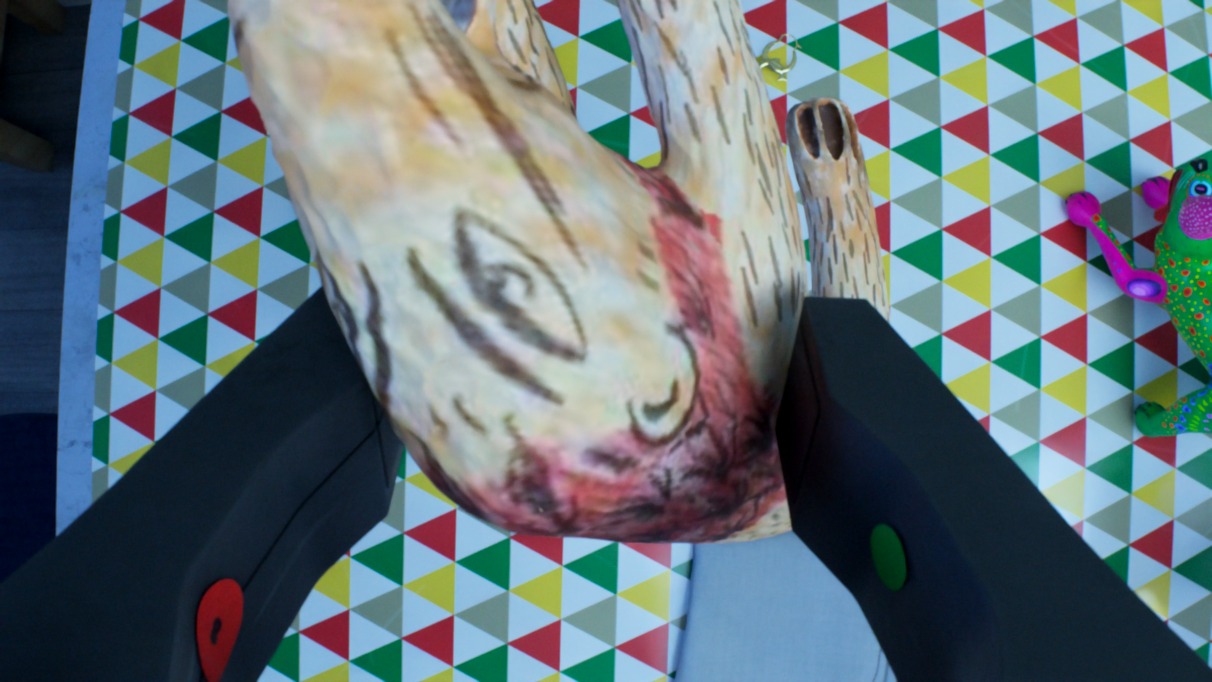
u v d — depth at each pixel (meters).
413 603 0.505
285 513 0.105
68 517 0.511
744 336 0.130
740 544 0.487
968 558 0.092
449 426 0.101
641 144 0.514
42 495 1.306
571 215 0.097
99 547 0.088
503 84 0.094
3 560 1.303
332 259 0.097
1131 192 0.509
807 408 0.120
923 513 0.100
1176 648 0.084
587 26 0.517
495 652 0.504
